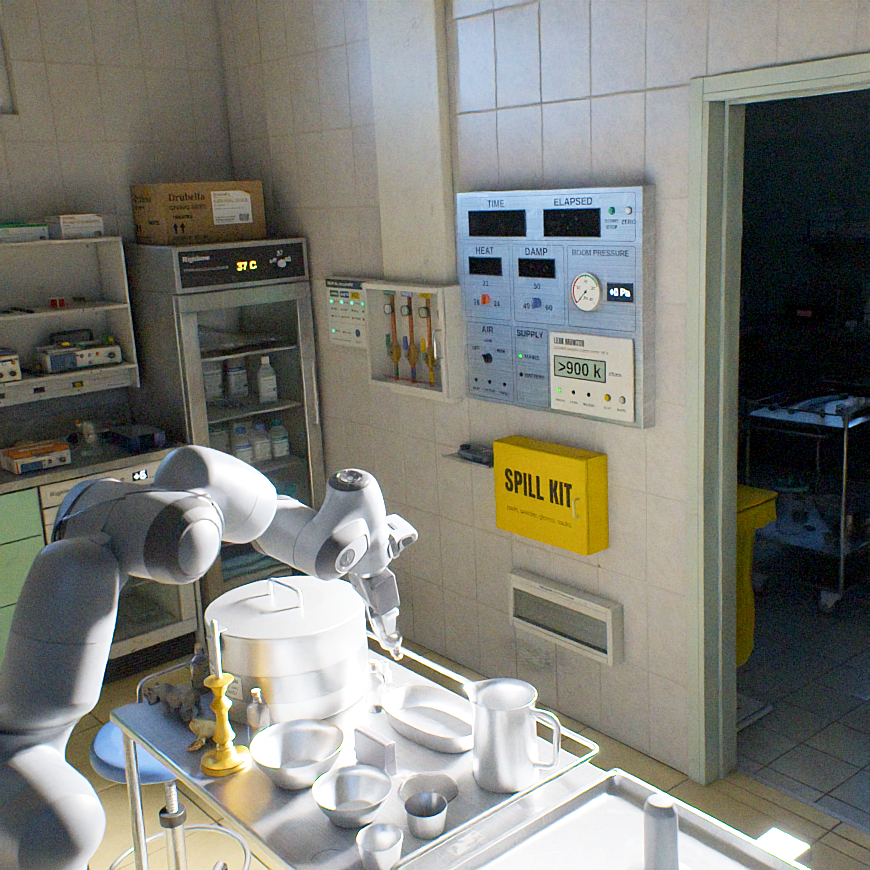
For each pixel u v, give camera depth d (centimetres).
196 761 188.9
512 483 354.6
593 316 319.7
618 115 306.7
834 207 660.2
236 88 462.9
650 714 340.8
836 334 606.6
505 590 385.0
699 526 309.7
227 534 140.5
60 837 113.2
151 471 410.9
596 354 319.9
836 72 254.5
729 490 314.5
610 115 308.9
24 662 118.2
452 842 162.3
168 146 457.5
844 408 442.9
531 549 369.9
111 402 456.9
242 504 138.2
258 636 195.2
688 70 286.4
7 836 113.5
